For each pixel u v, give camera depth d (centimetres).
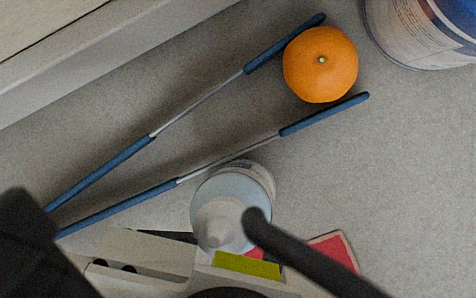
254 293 18.5
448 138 39.7
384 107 40.0
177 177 41.0
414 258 41.0
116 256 19.9
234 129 41.4
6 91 32.9
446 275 40.9
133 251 20.8
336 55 35.0
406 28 29.6
